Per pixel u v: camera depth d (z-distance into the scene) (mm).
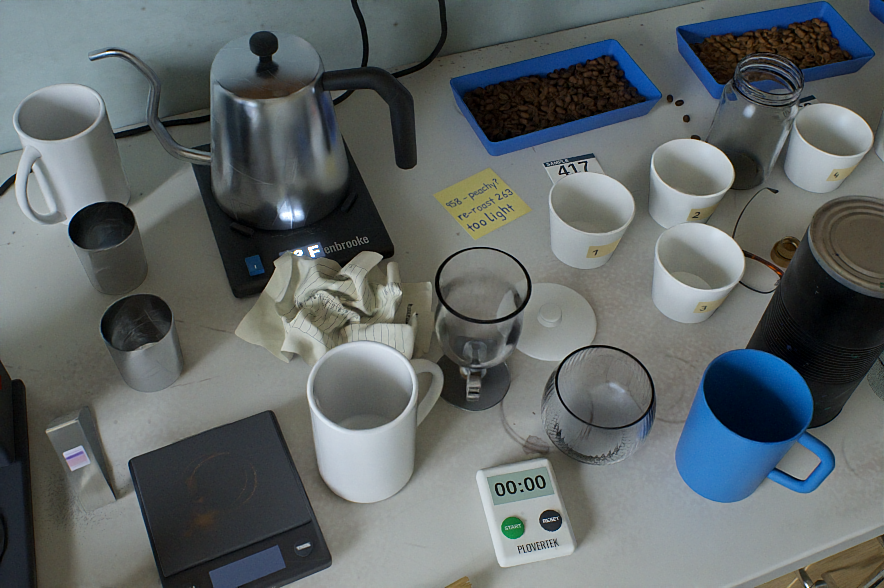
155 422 835
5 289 916
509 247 975
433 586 755
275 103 843
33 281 924
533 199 1017
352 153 1049
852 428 860
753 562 778
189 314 907
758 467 748
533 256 969
